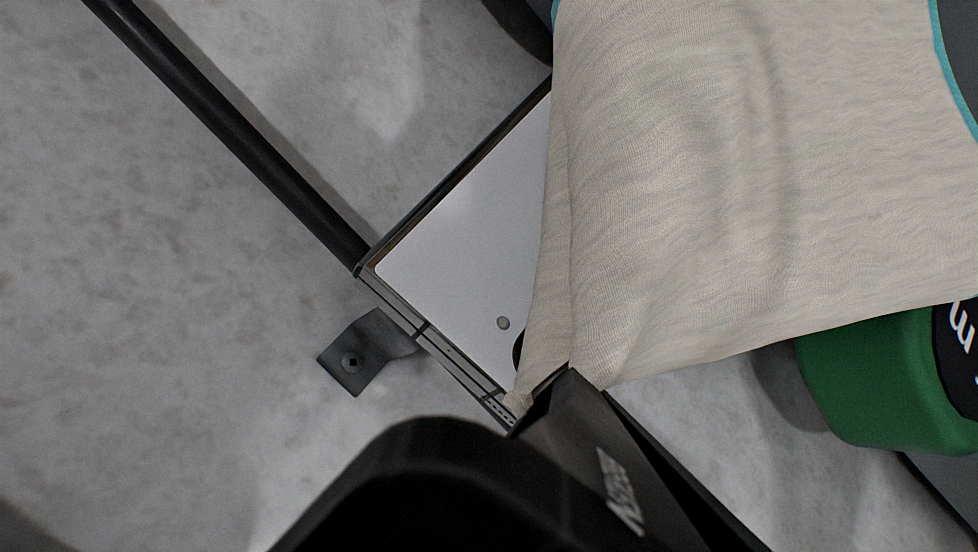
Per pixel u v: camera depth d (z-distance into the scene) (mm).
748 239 136
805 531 296
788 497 296
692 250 122
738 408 294
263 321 203
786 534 290
